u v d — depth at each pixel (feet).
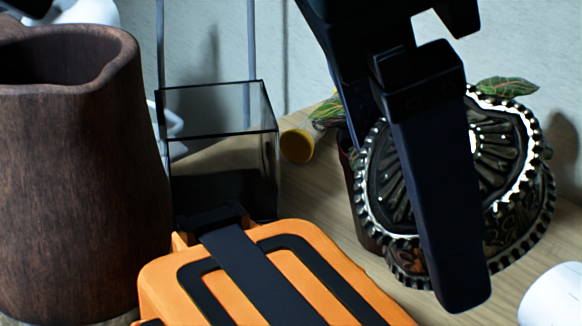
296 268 1.836
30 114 1.802
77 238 1.907
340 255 1.868
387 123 1.208
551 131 2.525
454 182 0.949
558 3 2.373
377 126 1.211
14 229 1.900
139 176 1.961
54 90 1.780
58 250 1.908
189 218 1.929
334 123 2.299
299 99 3.281
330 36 0.822
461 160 0.933
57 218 1.885
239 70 3.484
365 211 1.147
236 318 1.720
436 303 2.206
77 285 1.953
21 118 1.807
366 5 0.811
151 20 3.817
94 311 2.011
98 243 1.927
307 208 2.524
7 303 2.013
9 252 1.921
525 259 2.334
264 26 3.291
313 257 1.850
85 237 1.912
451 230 0.995
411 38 0.848
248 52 3.123
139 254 2.001
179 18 3.663
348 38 0.828
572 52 2.391
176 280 1.809
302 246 1.879
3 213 1.896
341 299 1.747
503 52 2.559
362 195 1.161
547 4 2.399
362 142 1.258
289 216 2.496
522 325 2.001
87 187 1.880
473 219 0.995
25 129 1.817
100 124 1.842
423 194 0.947
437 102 0.868
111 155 1.889
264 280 1.796
